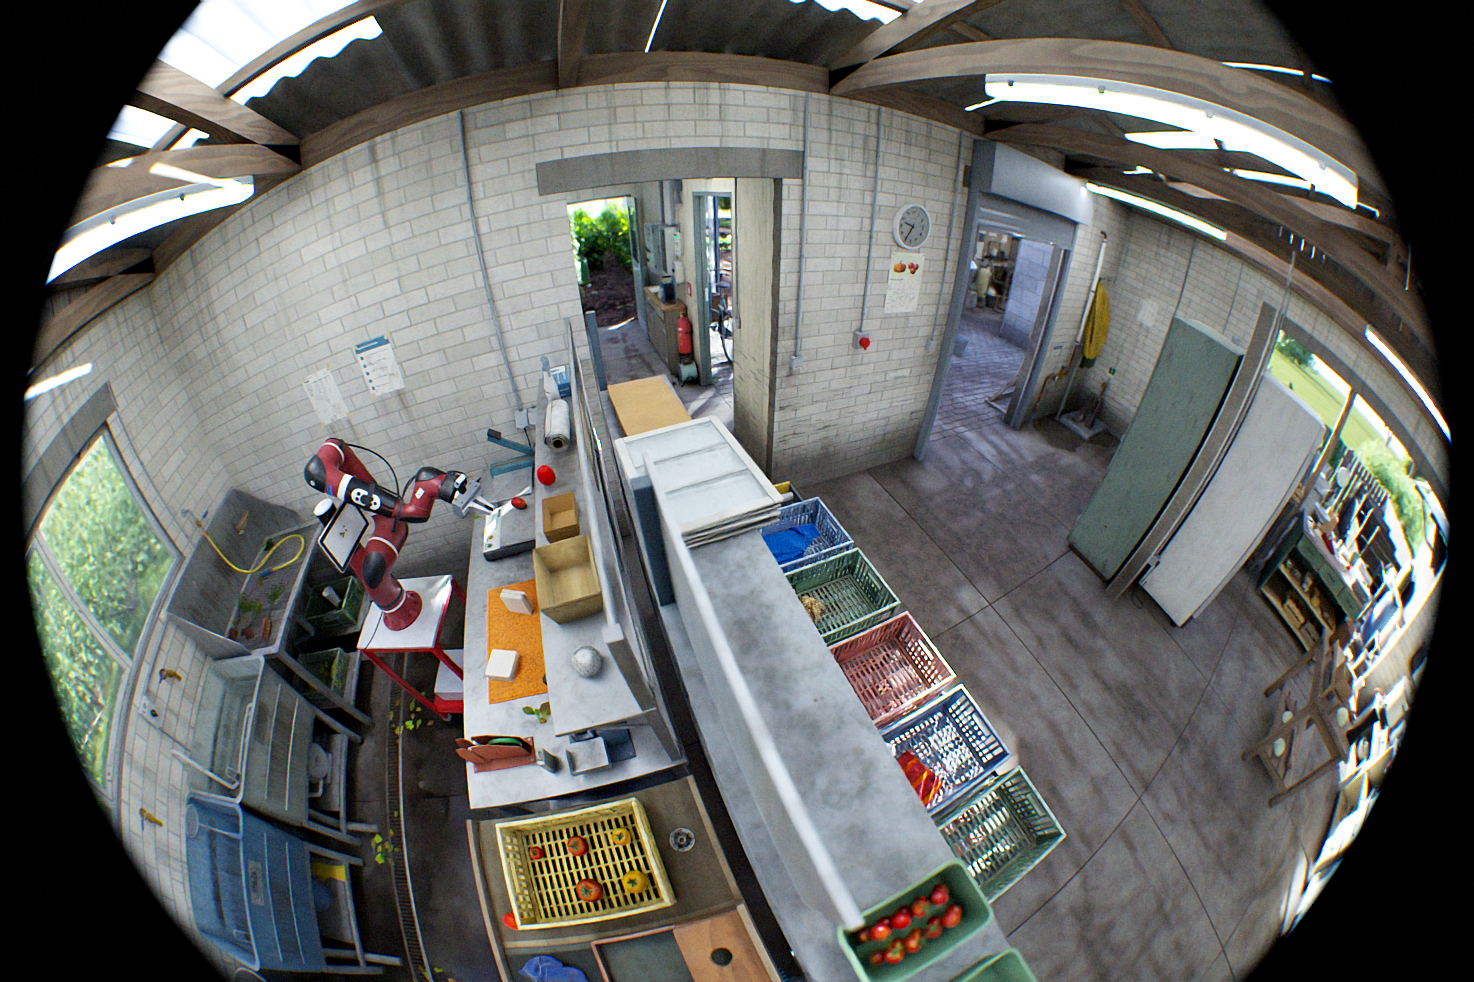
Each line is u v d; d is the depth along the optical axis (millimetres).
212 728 705
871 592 1592
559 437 1411
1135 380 3523
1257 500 1276
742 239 2702
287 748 942
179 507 907
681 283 4494
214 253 776
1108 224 2806
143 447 636
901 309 2621
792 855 334
